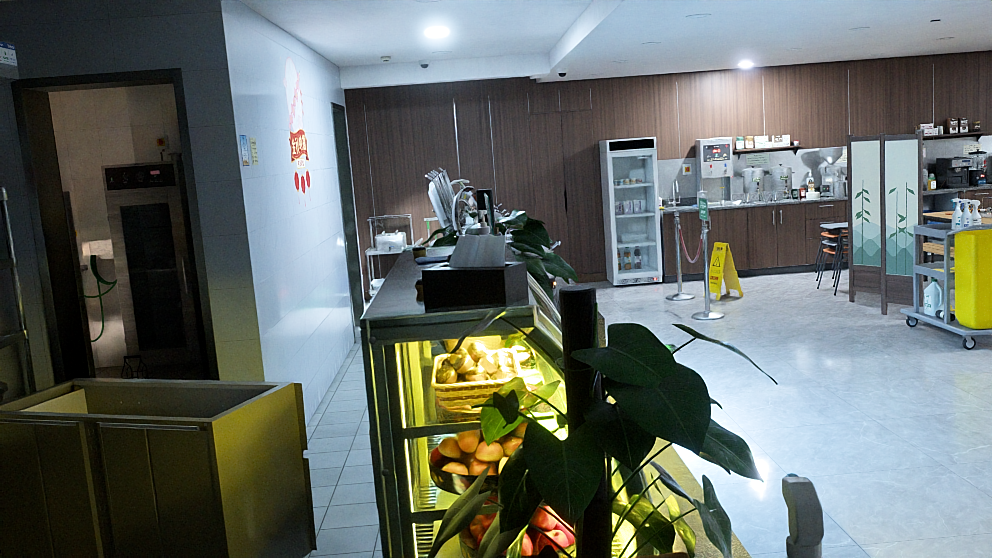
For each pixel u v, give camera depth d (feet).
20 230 16.286
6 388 15.929
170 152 27.583
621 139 35.517
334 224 27.079
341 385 23.939
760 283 34.956
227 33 16.147
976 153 37.034
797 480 2.886
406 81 31.106
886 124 37.974
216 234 16.454
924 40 30.467
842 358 22.926
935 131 37.620
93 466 11.857
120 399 13.761
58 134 27.356
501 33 25.155
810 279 35.026
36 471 12.161
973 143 38.230
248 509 11.695
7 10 15.725
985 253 22.252
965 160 36.742
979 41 32.626
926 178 37.859
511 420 5.628
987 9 22.657
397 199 37.514
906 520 13.423
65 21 15.795
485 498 5.990
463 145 37.311
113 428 11.590
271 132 19.197
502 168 37.522
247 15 17.823
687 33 23.075
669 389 5.466
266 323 17.376
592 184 37.788
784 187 36.608
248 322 16.718
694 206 37.080
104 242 27.297
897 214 26.803
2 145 16.055
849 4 19.741
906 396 19.406
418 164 37.342
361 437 19.351
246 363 16.829
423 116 37.065
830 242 31.977
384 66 30.999
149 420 11.356
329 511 15.398
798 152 37.951
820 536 2.722
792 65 37.437
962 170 37.149
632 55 28.064
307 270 22.094
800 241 36.477
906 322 25.771
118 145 27.483
